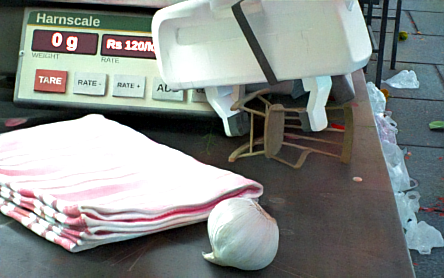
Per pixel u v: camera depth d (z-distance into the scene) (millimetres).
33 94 1062
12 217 844
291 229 853
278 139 1010
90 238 780
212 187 867
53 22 1079
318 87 943
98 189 875
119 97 1060
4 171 886
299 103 1183
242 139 1056
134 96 1057
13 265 764
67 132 985
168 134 1057
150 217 812
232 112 1018
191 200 845
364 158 1023
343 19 905
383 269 792
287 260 797
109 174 911
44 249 792
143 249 801
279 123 1006
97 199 857
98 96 1060
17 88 1064
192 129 1076
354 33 913
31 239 807
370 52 928
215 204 848
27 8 1084
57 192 862
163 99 1057
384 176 979
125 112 1062
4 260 770
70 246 785
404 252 823
